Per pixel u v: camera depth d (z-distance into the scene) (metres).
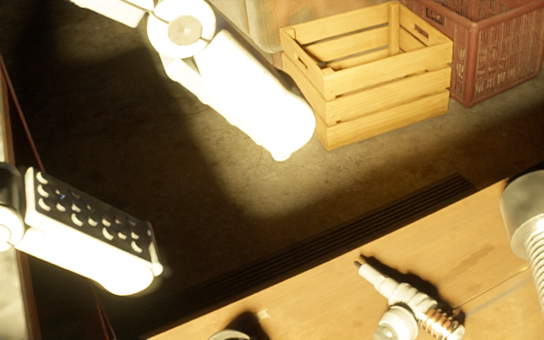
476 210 0.259
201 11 0.106
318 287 0.237
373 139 1.740
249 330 0.224
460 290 0.228
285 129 0.129
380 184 1.597
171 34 0.106
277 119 0.127
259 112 0.124
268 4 1.751
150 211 1.601
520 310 0.218
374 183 1.602
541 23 1.774
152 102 1.994
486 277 0.231
